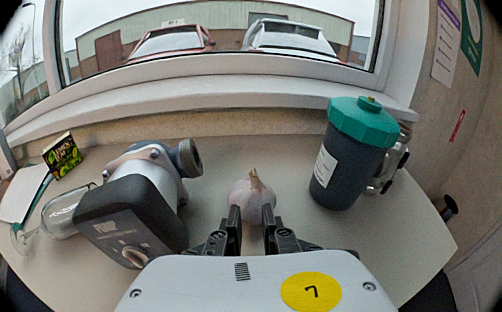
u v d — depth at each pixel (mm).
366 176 168
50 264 90
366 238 183
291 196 238
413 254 152
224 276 55
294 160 300
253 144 331
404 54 319
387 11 275
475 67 219
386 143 134
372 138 134
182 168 178
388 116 146
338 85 392
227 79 338
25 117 239
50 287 65
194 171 183
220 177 259
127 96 270
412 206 219
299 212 217
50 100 271
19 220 92
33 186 166
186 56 340
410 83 332
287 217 211
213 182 250
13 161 157
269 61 371
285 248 84
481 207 426
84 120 235
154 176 143
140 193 98
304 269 57
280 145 334
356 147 150
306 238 188
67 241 131
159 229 105
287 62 377
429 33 204
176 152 178
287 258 67
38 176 191
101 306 89
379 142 133
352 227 197
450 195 778
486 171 408
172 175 170
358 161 157
